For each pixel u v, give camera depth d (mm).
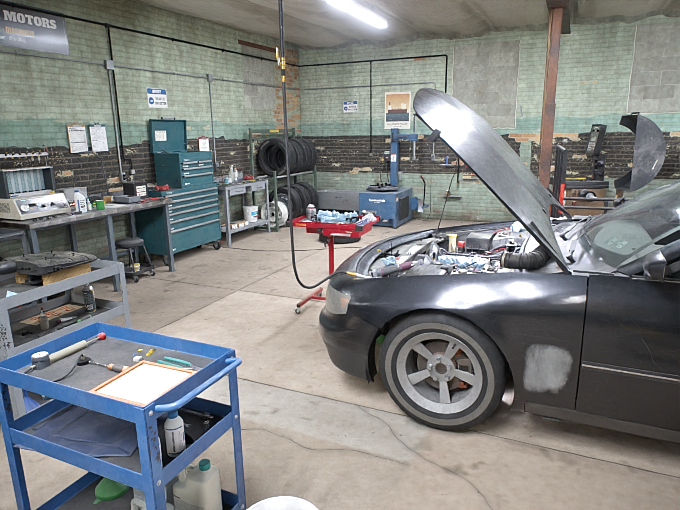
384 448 2709
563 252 2965
